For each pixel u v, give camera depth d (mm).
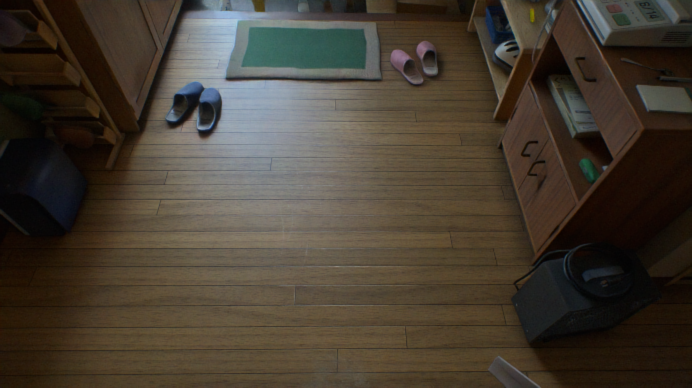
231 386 1357
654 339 1471
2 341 1422
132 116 1899
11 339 1427
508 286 1573
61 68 1585
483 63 2318
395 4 2793
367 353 1424
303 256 1626
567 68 1598
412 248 1656
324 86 2184
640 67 1139
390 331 1468
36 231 1619
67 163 1641
